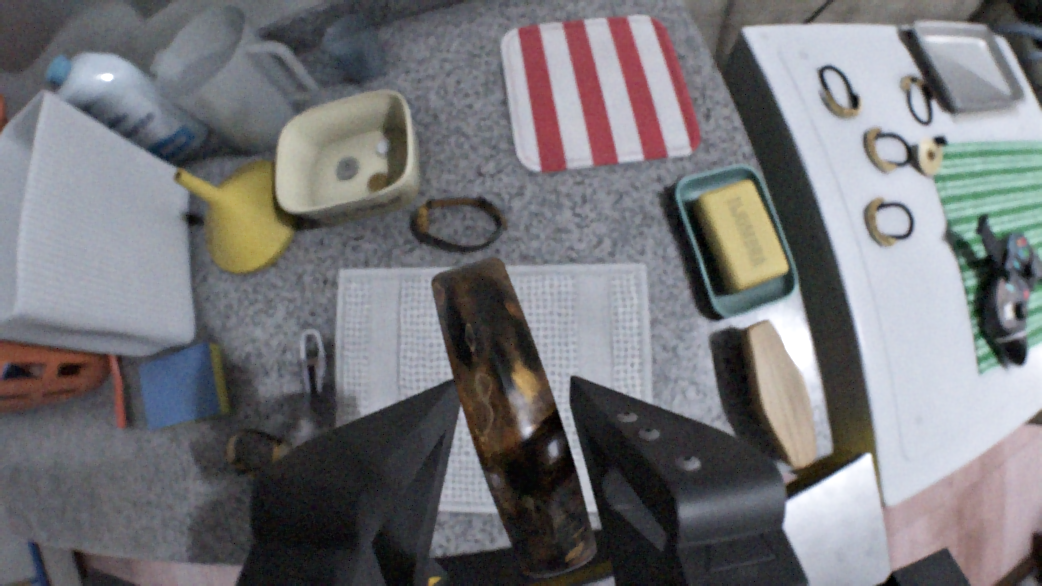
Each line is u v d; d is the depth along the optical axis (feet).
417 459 0.322
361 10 1.464
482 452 0.399
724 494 0.221
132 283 1.149
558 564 0.420
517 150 1.430
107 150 1.081
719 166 1.387
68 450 1.420
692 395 1.288
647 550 0.317
